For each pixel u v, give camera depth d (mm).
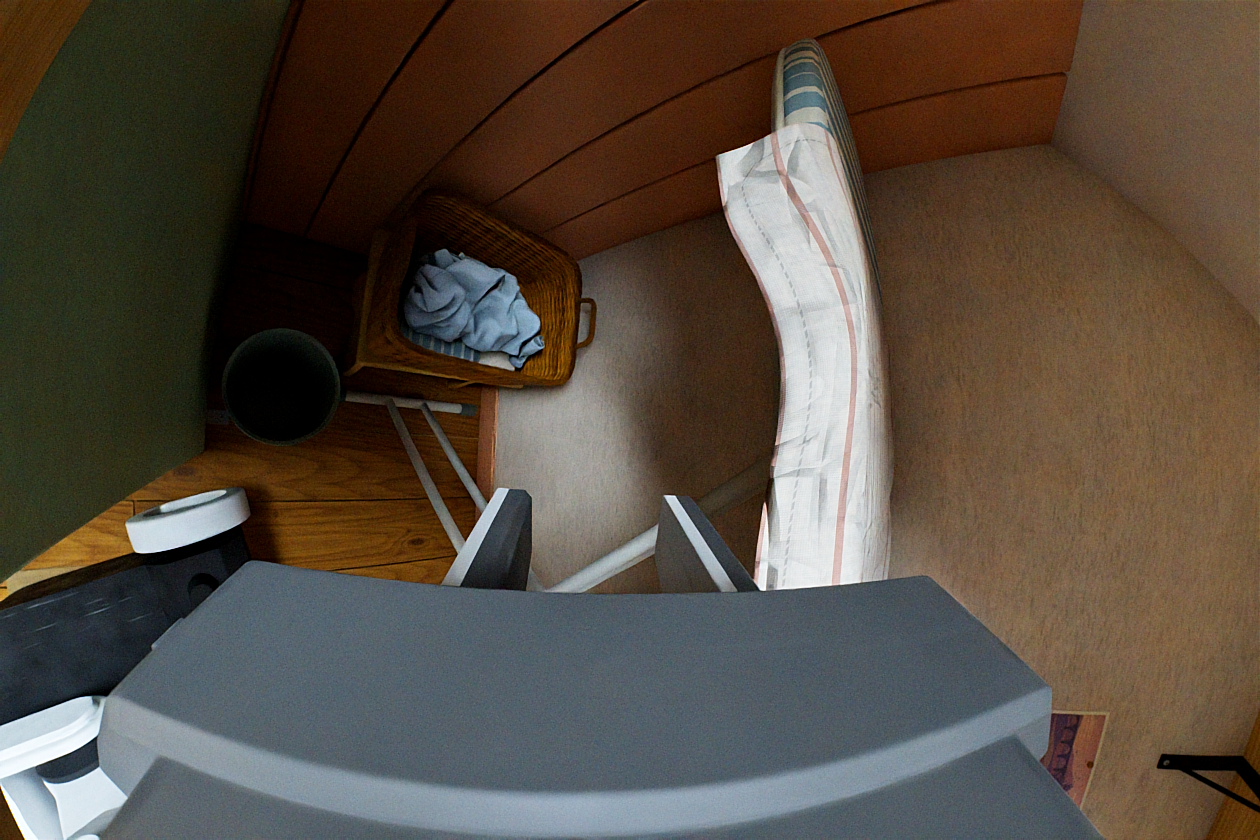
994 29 208
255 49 176
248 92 219
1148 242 247
